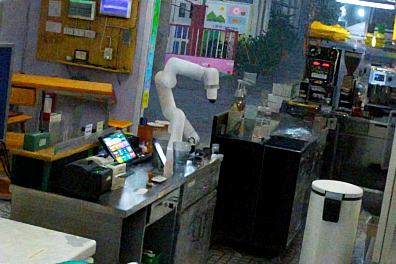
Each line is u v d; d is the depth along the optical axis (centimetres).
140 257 355.5
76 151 350.4
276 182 558.0
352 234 519.2
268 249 596.0
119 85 844.5
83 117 861.3
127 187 356.7
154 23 838.6
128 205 327.4
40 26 862.8
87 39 847.8
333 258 515.9
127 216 322.7
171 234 398.2
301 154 554.0
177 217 398.5
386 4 758.8
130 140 413.0
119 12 832.3
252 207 567.9
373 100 760.4
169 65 406.6
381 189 748.6
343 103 778.1
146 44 830.0
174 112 413.6
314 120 640.6
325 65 772.7
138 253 355.2
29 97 613.2
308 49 777.7
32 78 638.6
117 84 845.1
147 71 843.9
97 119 856.6
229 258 563.2
